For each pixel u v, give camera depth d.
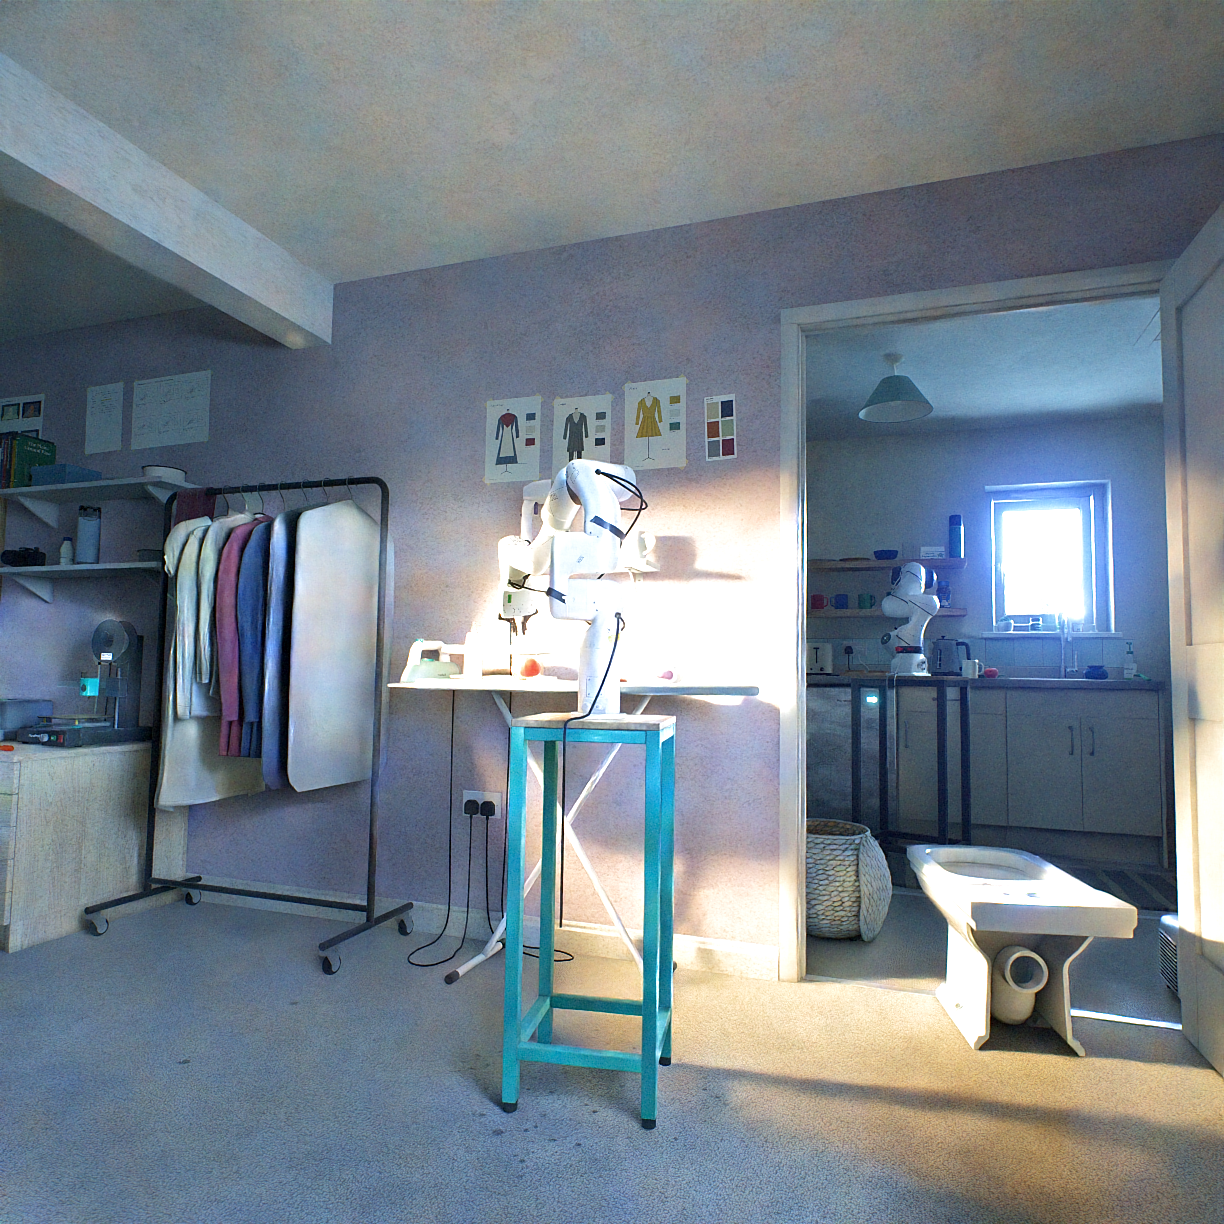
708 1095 1.765
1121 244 2.279
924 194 2.465
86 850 2.802
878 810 4.395
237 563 2.597
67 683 3.053
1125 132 2.223
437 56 1.988
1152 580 4.532
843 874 2.761
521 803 1.720
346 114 2.202
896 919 3.070
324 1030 2.051
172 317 3.444
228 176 2.489
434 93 2.116
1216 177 2.215
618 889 2.628
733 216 2.659
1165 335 2.193
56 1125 1.609
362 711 2.741
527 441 2.848
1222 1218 1.388
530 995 2.293
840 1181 1.472
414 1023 2.100
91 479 3.428
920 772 4.376
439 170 2.442
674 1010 2.207
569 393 2.809
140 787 3.003
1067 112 2.148
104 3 1.845
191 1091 1.746
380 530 2.684
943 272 2.431
